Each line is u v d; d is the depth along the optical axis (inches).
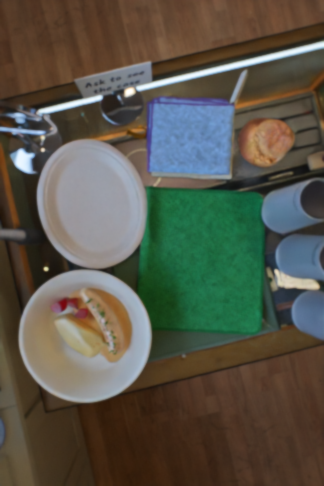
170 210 25.49
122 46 63.08
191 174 25.36
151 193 25.11
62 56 63.01
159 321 25.13
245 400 60.67
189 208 25.51
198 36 63.14
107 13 63.31
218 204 25.52
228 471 60.21
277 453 60.33
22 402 42.81
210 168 24.84
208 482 60.14
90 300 23.70
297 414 60.58
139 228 24.89
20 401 40.42
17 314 47.36
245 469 60.23
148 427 60.50
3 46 63.08
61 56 63.01
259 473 60.20
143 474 60.20
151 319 24.99
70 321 23.97
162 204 25.40
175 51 63.04
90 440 60.42
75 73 62.89
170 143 25.06
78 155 25.53
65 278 23.15
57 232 25.09
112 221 25.52
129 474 60.20
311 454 60.32
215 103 25.33
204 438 60.43
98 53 63.03
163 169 24.78
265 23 63.23
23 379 44.50
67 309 24.92
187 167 24.73
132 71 21.51
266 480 60.16
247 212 25.50
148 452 60.34
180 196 25.54
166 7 63.35
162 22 63.24
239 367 60.89
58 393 22.76
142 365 22.73
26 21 63.26
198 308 25.15
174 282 25.24
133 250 24.91
